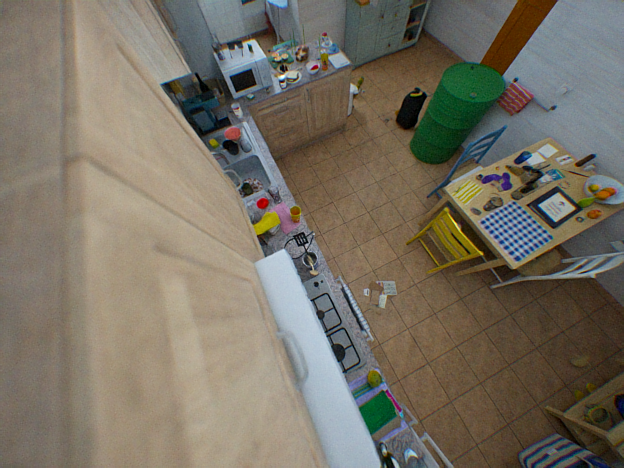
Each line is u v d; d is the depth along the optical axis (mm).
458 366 1925
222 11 3590
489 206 1612
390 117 3105
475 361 1931
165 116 495
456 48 3406
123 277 187
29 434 122
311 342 576
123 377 149
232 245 534
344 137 3015
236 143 1792
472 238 1903
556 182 1731
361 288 2222
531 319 2030
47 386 131
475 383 1871
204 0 3394
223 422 224
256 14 3814
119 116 301
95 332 145
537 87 1845
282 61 2263
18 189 192
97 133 240
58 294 153
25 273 160
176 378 193
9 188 193
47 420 124
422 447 1106
